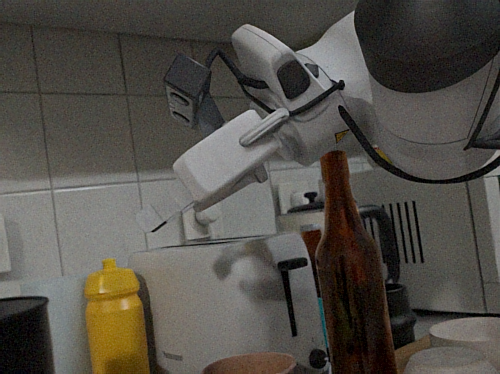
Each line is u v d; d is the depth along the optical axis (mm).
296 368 619
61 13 776
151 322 703
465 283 853
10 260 762
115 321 648
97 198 852
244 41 413
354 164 1242
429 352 510
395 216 947
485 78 337
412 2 314
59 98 832
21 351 197
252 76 449
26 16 769
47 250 796
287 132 437
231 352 595
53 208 809
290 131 438
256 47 401
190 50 994
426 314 938
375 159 441
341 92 429
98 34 884
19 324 198
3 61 786
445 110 354
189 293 635
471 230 837
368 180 987
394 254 923
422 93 346
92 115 862
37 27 823
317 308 664
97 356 654
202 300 618
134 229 885
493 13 306
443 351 507
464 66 321
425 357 497
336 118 434
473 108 354
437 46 313
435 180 448
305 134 429
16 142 785
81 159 843
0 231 740
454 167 401
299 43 1088
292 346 620
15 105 790
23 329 200
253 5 851
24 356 198
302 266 611
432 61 318
